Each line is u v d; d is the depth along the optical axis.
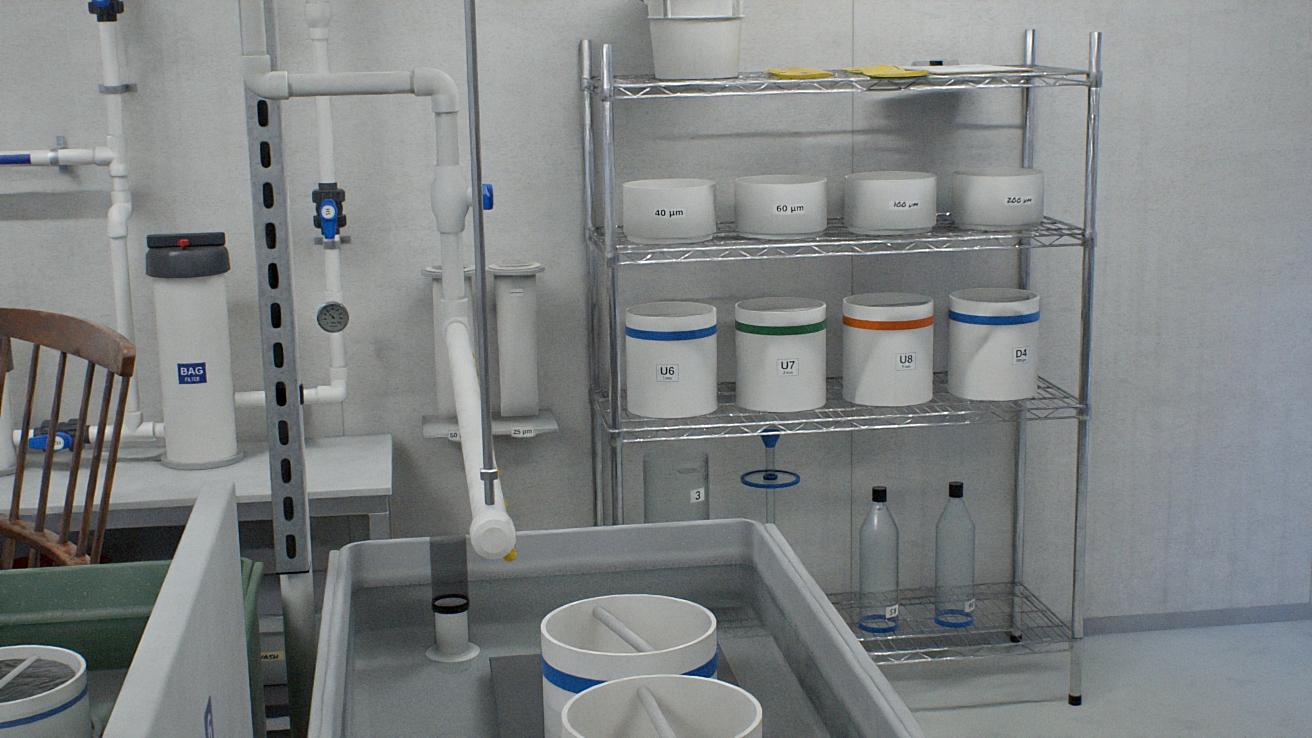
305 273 4.007
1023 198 3.842
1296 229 4.322
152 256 3.732
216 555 1.016
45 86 3.847
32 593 2.350
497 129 4.002
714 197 3.807
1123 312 4.302
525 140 4.016
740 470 4.246
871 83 4.101
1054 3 4.124
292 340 2.225
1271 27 4.209
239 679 1.106
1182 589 4.474
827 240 4.162
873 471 4.294
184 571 0.953
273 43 2.149
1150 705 4.020
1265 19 4.203
